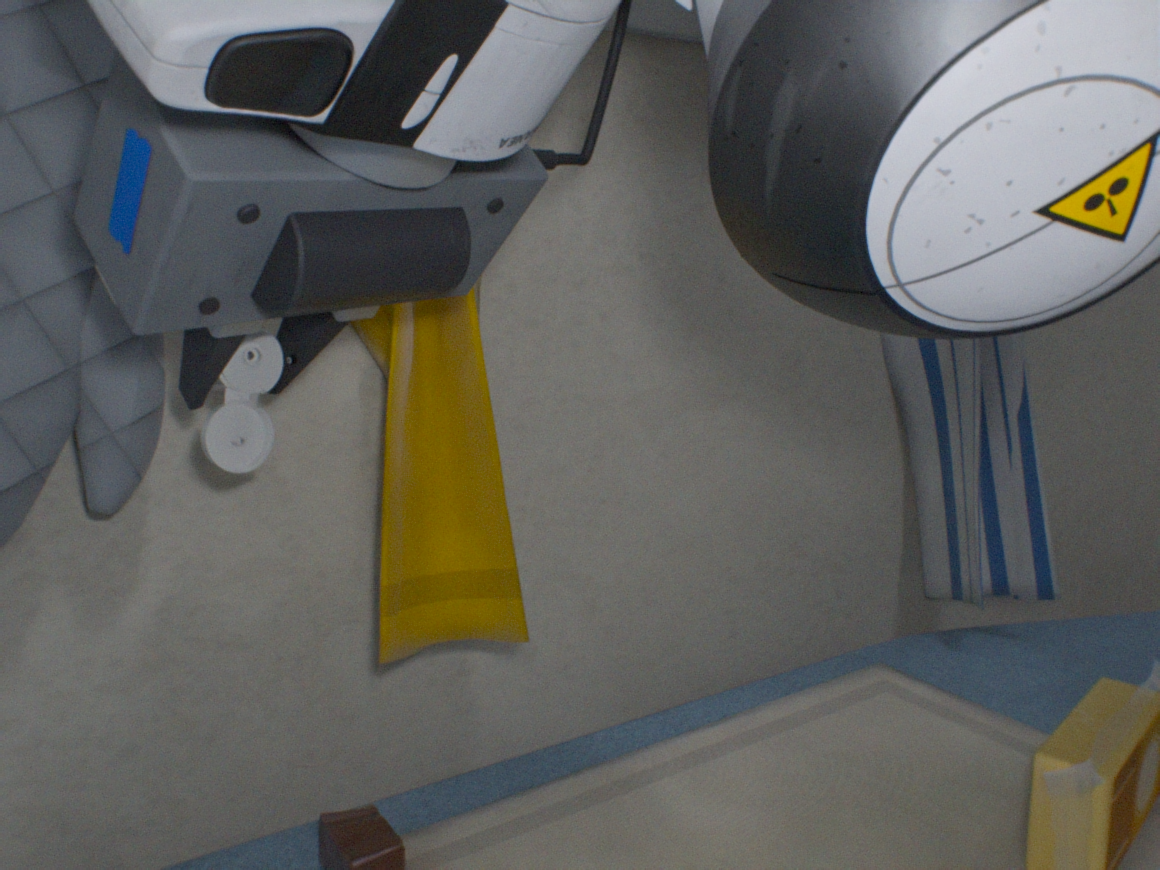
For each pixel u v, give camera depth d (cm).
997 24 13.5
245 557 48.9
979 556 63.7
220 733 49.5
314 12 19.5
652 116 57.6
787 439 67.4
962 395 67.7
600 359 58.3
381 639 42.7
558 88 24.9
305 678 51.5
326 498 50.6
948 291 16.5
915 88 14.1
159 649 47.3
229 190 23.8
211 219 24.4
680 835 46.3
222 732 49.6
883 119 14.5
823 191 15.8
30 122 36.1
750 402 65.1
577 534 59.3
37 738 45.1
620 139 56.7
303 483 49.9
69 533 44.5
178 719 48.3
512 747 59.1
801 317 66.4
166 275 25.3
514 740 59.1
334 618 51.8
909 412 72.1
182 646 47.9
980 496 67.8
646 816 48.0
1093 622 72.2
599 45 55.0
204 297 27.0
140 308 26.1
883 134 14.6
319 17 19.6
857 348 69.7
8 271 36.4
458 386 46.0
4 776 44.6
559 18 21.9
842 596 72.8
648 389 60.5
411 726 55.3
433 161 26.5
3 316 36.6
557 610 59.4
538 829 47.1
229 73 19.5
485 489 45.1
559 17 21.9
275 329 47.9
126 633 46.4
